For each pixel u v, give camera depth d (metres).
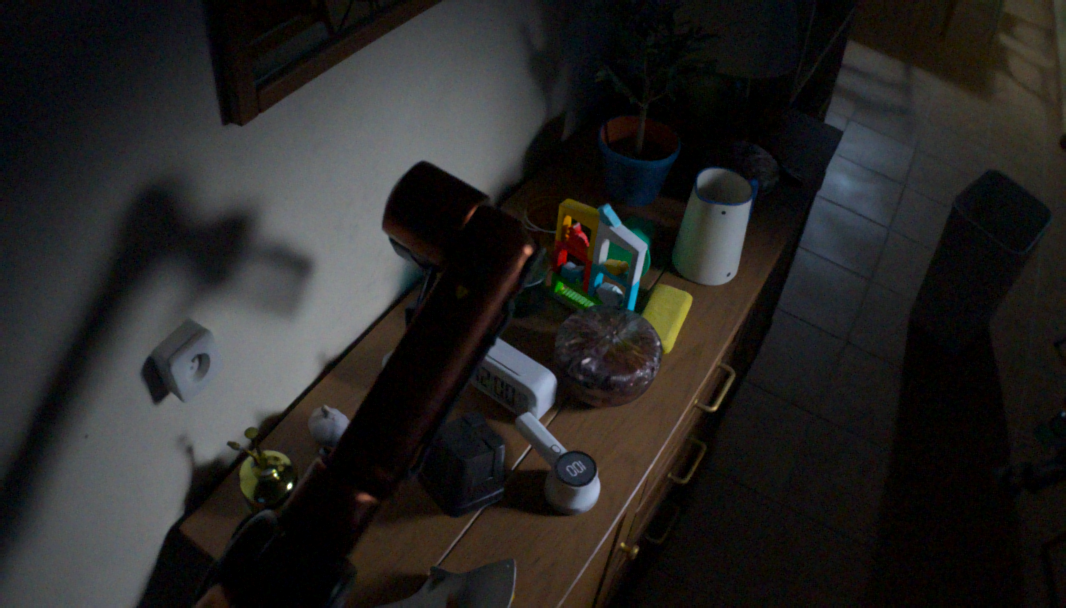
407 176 0.704
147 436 0.882
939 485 2.084
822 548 1.949
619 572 1.559
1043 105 3.760
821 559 1.927
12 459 0.689
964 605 1.817
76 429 0.766
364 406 0.672
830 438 2.192
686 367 1.225
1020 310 2.601
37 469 0.728
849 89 3.549
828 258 2.710
